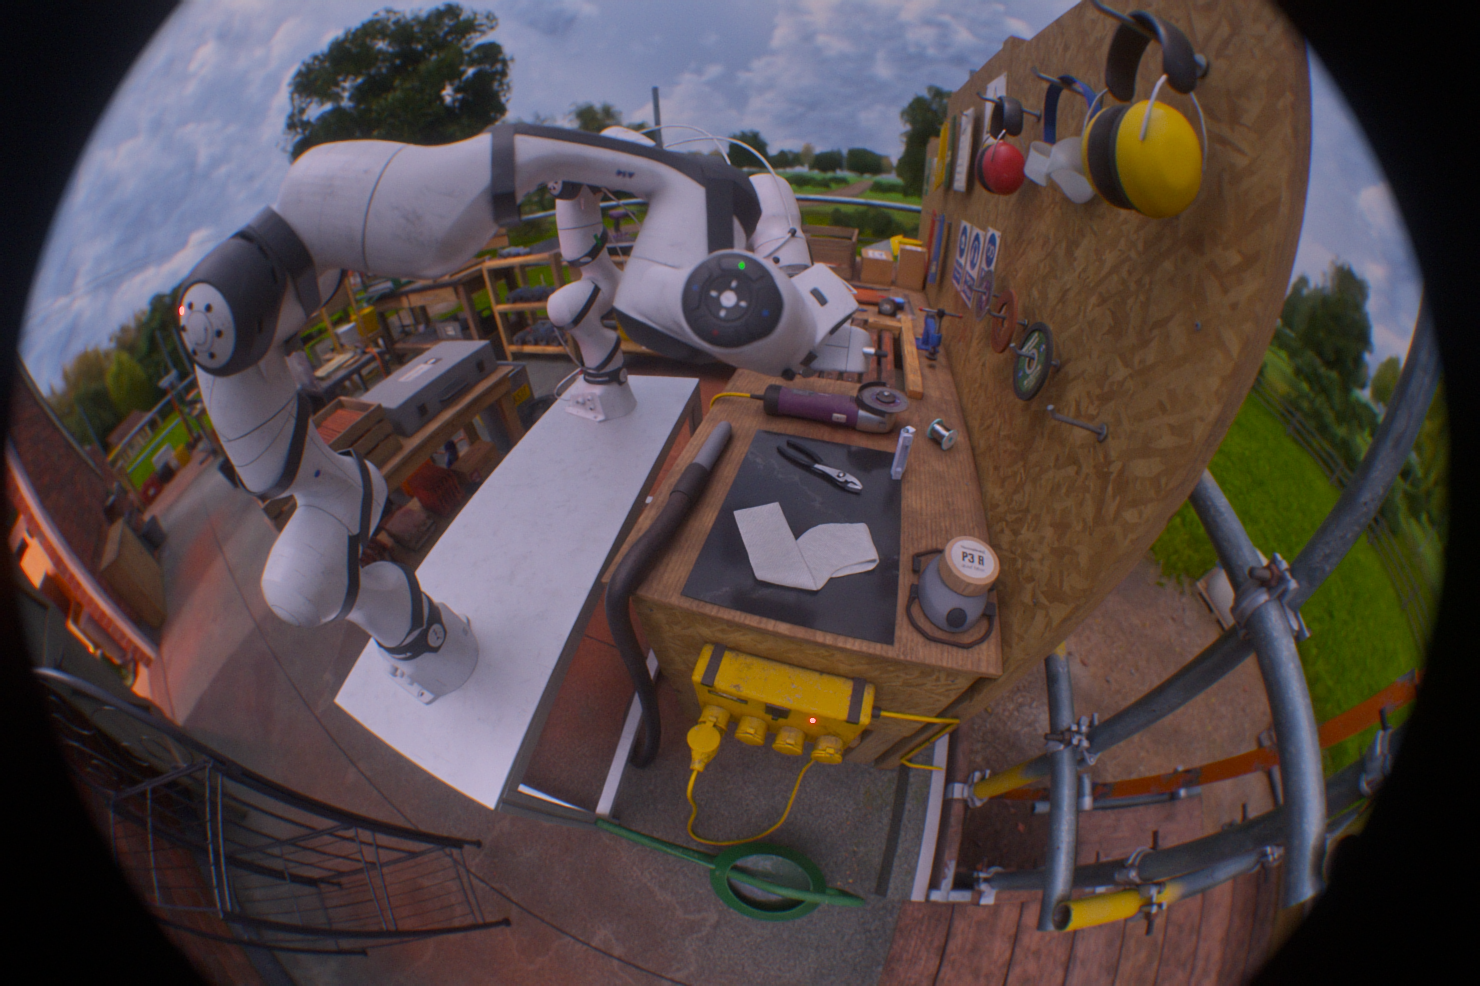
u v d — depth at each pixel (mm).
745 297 262
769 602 578
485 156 211
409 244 211
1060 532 406
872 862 772
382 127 12813
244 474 237
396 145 181
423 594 528
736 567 628
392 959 399
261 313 159
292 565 289
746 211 307
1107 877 266
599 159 254
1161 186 141
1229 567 226
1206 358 175
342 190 162
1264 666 140
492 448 1856
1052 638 411
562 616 674
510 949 560
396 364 3581
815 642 534
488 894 681
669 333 323
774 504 720
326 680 1113
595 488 924
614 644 1360
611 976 547
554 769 1016
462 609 676
